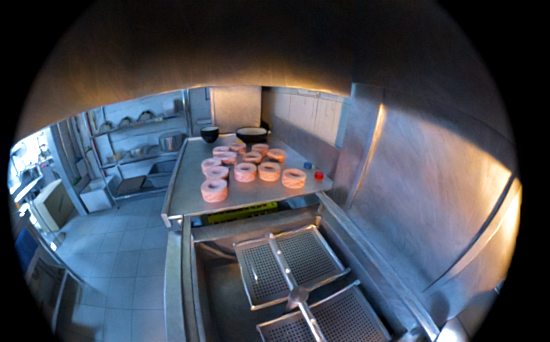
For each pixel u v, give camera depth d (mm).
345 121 574
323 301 369
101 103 136
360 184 479
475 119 111
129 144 1663
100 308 632
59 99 57
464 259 146
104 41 94
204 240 482
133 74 218
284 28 265
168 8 162
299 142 922
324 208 632
